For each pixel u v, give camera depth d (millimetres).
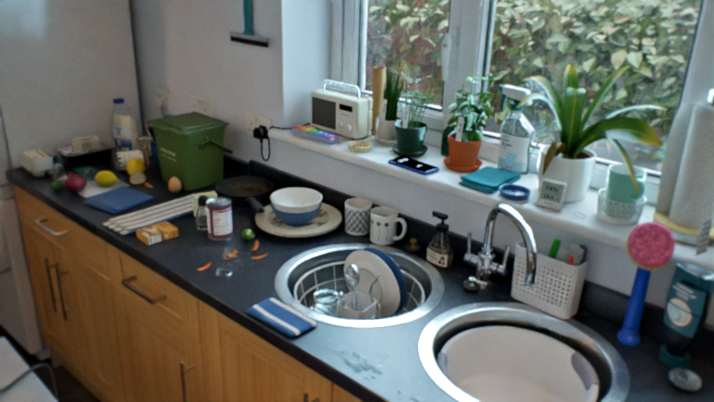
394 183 1910
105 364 2279
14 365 1257
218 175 2303
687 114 1450
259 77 2203
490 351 1561
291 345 1410
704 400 1267
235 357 1639
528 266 1416
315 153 2112
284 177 2228
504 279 1709
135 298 1947
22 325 2657
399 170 1842
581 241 1547
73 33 2454
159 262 1743
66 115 2521
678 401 1262
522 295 1592
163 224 1909
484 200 1665
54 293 2331
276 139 2179
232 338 1615
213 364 1721
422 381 1298
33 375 1230
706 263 1337
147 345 1990
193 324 1737
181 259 1763
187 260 1758
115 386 2258
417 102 1940
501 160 1827
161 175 2385
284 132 2163
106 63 2585
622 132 1465
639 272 1387
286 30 2075
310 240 1899
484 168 1805
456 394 1260
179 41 2471
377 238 1872
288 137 2133
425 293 1740
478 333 1539
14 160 2419
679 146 1466
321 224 1976
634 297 1407
